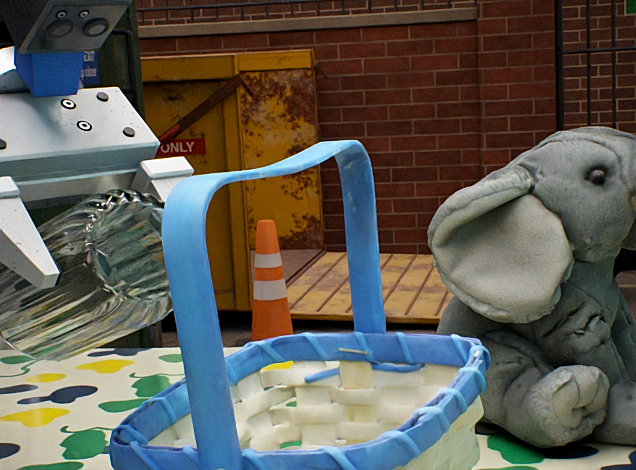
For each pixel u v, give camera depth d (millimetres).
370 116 5993
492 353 881
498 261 873
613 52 5848
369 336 706
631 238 872
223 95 4485
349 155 696
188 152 4602
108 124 613
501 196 864
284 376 725
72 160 591
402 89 5944
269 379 726
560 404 836
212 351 527
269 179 5963
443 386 686
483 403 889
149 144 616
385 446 535
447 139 5942
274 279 4269
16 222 552
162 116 4599
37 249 548
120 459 577
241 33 6037
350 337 711
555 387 837
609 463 842
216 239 4637
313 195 5936
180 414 652
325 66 5995
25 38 564
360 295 709
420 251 6053
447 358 681
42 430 984
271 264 4264
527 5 5728
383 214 6058
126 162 615
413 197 6017
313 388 722
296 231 5980
